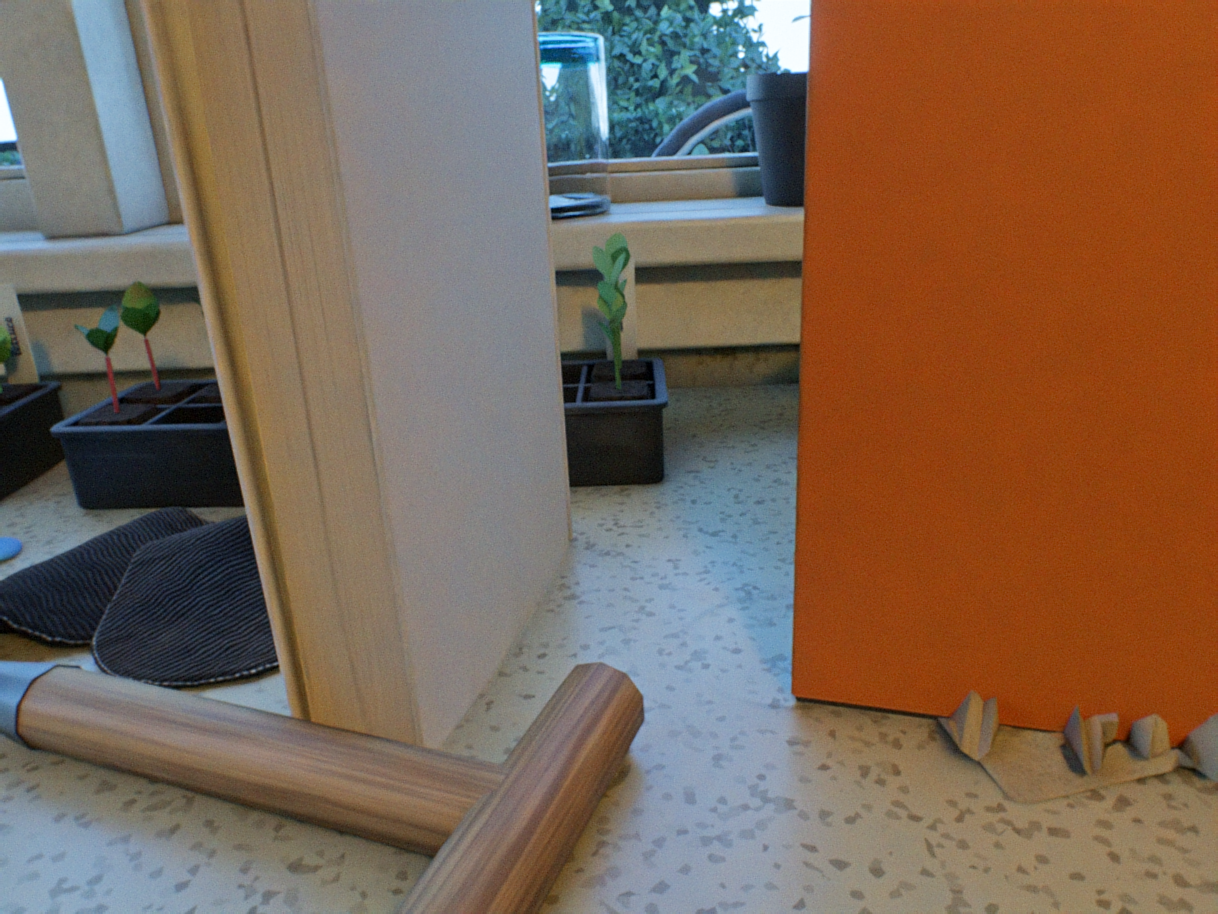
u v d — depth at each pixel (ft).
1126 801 0.824
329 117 0.693
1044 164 0.735
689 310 2.006
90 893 0.779
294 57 0.696
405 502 0.835
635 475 1.561
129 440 1.522
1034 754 0.880
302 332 0.781
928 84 0.739
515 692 1.023
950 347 0.806
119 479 1.549
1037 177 0.740
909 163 0.764
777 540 1.349
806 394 0.858
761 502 1.481
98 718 0.887
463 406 0.938
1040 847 0.778
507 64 1.020
